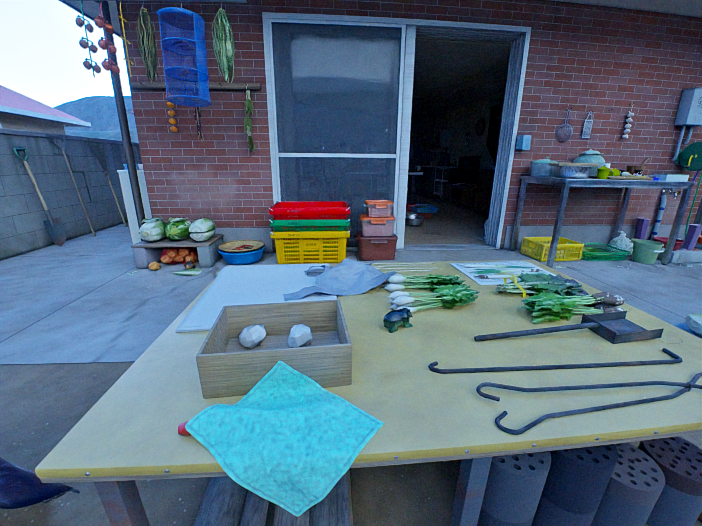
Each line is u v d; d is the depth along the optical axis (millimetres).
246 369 590
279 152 2843
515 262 1448
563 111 2926
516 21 2657
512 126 2955
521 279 1134
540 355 743
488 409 577
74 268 2585
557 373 677
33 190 3126
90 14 2891
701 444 957
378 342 797
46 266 2629
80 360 1368
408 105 2831
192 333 829
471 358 732
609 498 685
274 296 1053
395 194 3044
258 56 2580
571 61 2793
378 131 2946
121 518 543
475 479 587
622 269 2675
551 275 1183
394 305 967
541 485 606
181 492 823
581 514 640
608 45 2775
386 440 511
